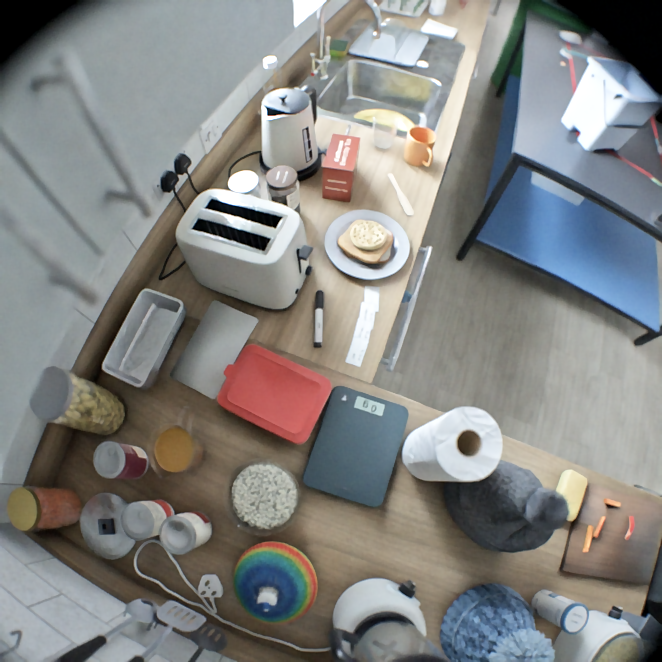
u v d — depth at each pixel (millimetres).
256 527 697
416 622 550
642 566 655
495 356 1778
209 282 828
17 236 182
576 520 700
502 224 1733
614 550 673
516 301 1863
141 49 234
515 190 1804
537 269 1701
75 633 431
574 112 1140
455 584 689
